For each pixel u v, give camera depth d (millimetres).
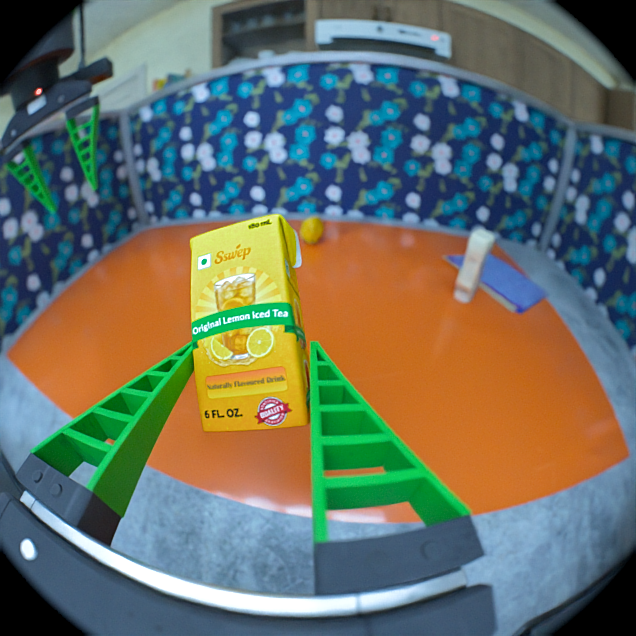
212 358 105
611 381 250
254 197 860
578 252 539
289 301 108
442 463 221
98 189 638
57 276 536
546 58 368
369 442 63
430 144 637
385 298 457
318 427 68
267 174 795
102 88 851
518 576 92
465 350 351
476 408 270
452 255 620
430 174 707
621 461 129
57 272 534
